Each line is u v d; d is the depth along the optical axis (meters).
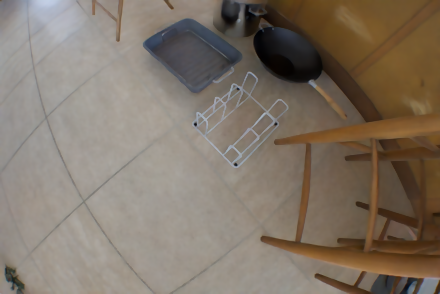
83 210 0.504
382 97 0.500
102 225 0.498
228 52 0.628
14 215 0.463
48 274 0.427
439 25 0.151
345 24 0.444
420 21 0.197
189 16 0.712
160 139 0.572
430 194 0.427
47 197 0.500
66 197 0.508
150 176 0.544
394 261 0.129
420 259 0.095
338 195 0.560
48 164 0.527
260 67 0.658
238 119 0.601
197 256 0.497
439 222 0.380
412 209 0.558
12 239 0.435
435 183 0.388
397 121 0.175
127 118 0.582
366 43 0.425
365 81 0.533
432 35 0.189
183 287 0.470
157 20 0.699
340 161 0.590
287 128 0.604
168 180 0.545
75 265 0.454
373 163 0.220
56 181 0.516
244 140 0.586
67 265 0.450
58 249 0.460
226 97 0.617
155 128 0.579
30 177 0.508
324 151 0.594
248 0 0.494
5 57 0.647
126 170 0.544
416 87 0.338
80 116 0.576
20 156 0.522
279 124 0.606
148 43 0.605
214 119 0.596
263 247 0.512
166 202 0.530
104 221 0.502
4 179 0.491
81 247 0.473
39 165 0.523
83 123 0.570
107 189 0.526
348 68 0.568
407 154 0.276
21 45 0.668
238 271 0.491
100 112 0.583
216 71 0.638
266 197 0.548
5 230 0.439
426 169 0.422
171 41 0.665
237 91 0.625
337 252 0.237
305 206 0.374
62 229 0.480
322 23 0.522
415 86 0.340
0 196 0.470
